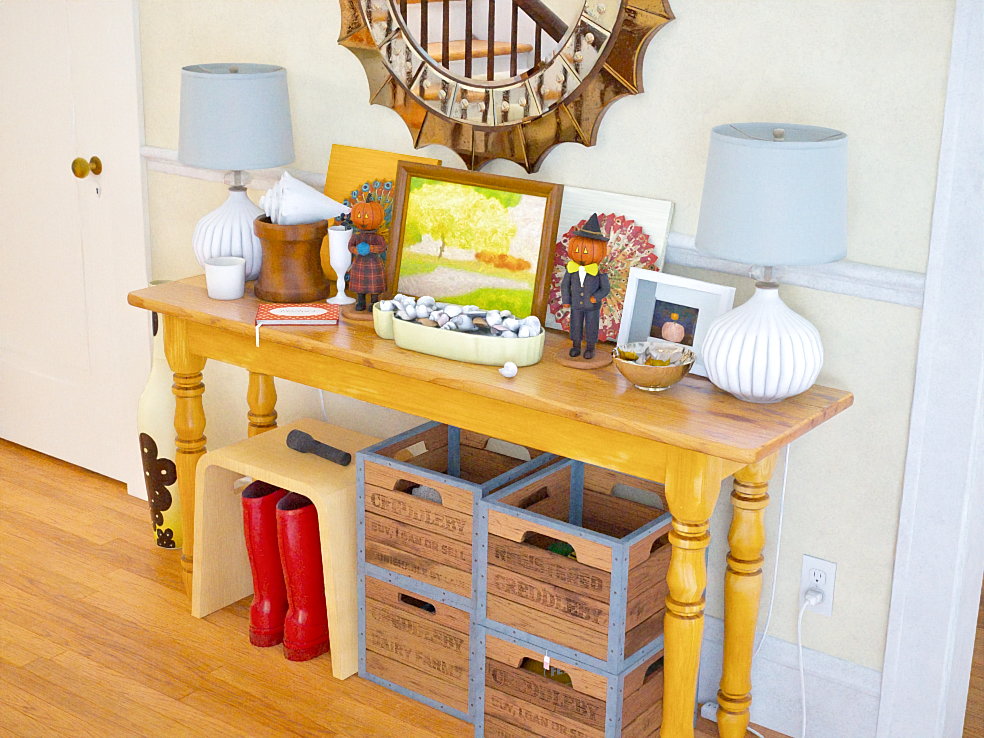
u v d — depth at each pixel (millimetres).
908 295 2623
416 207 3102
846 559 2832
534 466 2976
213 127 3155
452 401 2839
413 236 3110
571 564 2691
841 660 2883
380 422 3491
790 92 2681
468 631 2950
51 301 4175
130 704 3049
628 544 2621
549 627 2758
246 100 3147
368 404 3501
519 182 2927
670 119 2841
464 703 3004
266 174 3492
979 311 2545
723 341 2543
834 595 2866
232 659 3236
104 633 3338
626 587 2647
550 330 2999
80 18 3800
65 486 4154
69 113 3937
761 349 2506
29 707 3030
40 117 4015
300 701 3073
